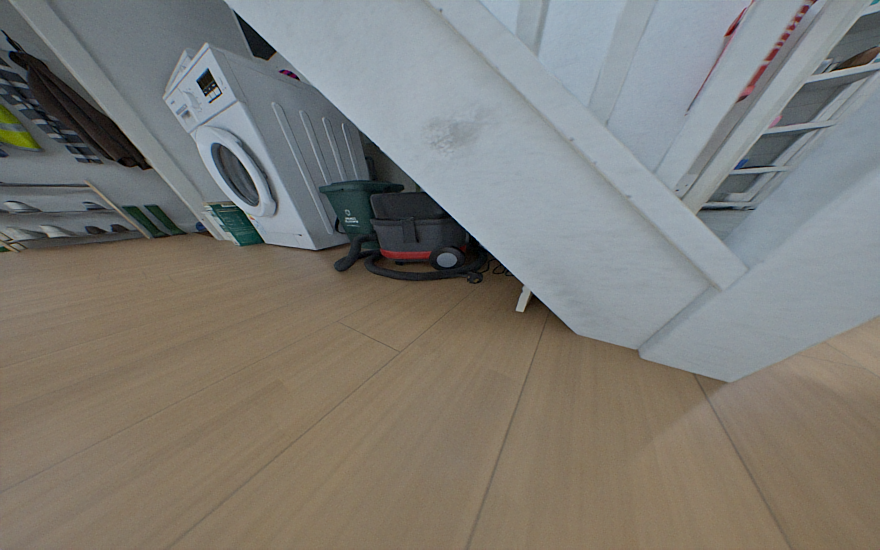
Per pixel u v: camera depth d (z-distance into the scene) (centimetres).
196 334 40.1
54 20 89.7
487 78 21.7
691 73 59.3
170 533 15.5
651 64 61.8
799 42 49.1
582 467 18.2
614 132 73.7
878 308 16.2
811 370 26.5
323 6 25.8
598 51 65.3
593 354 30.7
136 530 15.7
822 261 16.2
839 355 28.6
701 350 24.6
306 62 31.5
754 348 21.8
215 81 63.9
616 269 26.0
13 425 24.1
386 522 15.6
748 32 13.6
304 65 32.0
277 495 17.3
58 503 17.4
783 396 23.4
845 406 22.1
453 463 18.9
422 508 16.2
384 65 26.1
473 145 26.2
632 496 16.3
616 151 18.5
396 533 15.0
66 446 21.7
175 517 16.3
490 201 29.3
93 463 20.1
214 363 32.4
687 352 25.6
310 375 29.3
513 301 47.0
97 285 70.0
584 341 33.4
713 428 20.6
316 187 93.5
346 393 26.2
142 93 113.3
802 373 26.1
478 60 21.2
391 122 30.1
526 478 17.6
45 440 22.4
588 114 18.1
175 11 112.6
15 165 145.3
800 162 172.1
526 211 27.6
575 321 33.7
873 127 14.2
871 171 13.3
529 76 18.6
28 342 40.0
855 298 16.5
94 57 100.3
